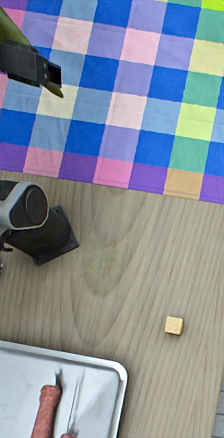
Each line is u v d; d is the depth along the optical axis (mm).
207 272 565
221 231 571
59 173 581
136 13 609
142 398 546
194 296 561
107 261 567
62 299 562
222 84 596
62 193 579
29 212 435
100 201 577
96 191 579
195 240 570
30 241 514
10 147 586
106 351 553
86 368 548
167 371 550
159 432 541
